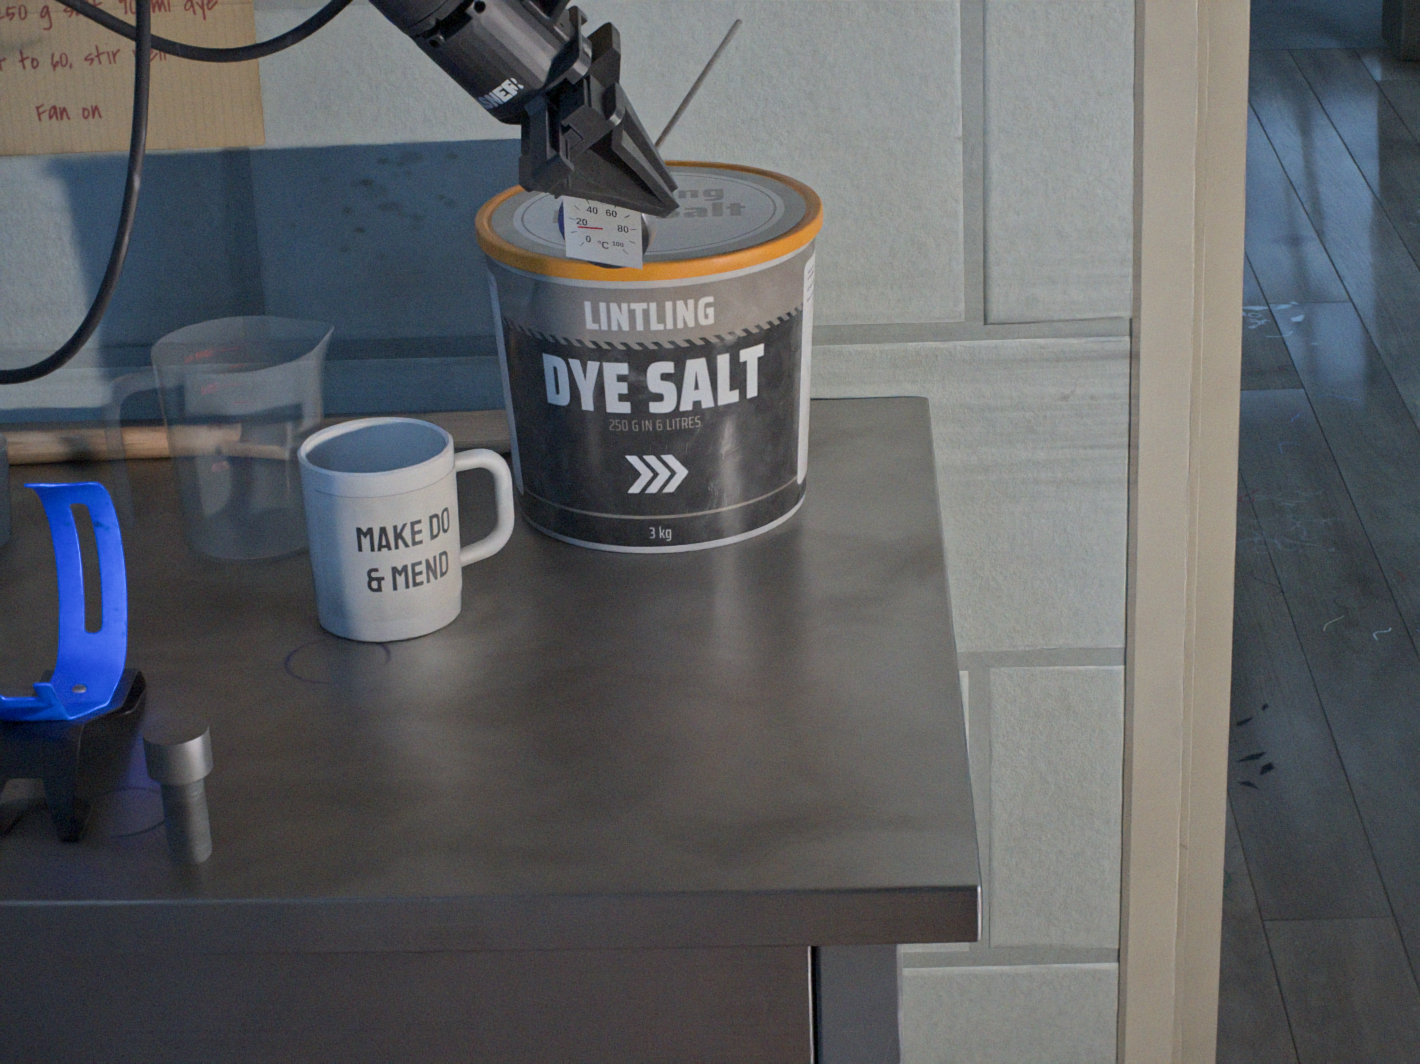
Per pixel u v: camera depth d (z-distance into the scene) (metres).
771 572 1.639
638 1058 1.402
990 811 1.991
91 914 1.341
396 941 1.342
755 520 1.678
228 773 1.447
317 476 1.547
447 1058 1.405
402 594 1.565
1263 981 2.820
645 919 1.333
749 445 1.655
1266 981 2.820
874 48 1.793
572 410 1.640
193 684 1.539
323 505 1.551
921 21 1.786
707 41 1.794
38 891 1.348
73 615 1.527
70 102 1.812
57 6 1.789
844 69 1.798
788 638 1.562
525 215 1.680
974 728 1.968
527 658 1.552
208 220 1.845
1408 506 3.835
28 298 1.868
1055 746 1.971
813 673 1.523
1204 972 2.180
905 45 1.792
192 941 1.345
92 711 1.449
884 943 1.335
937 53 1.793
